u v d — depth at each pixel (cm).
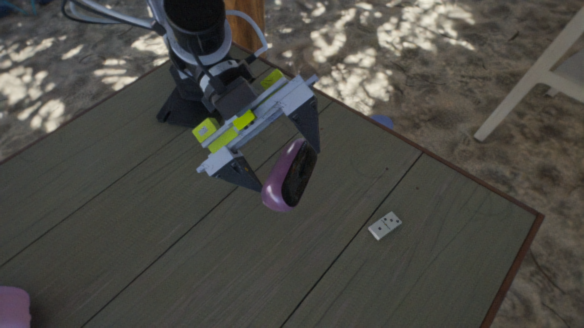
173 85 68.5
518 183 137.0
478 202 50.0
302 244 47.4
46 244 49.0
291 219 49.7
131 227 50.0
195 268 46.0
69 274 46.2
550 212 129.0
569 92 112.9
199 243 48.1
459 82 172.9
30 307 43.9
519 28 197.6
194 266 46.2
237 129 38.7
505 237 46.7
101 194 53.7
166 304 43.4
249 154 57.2
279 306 42.7
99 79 186.6
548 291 112.0
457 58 184.2
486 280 43.4
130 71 190.0
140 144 59.6
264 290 43.9
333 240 47.5
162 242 48.4
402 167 54.3
